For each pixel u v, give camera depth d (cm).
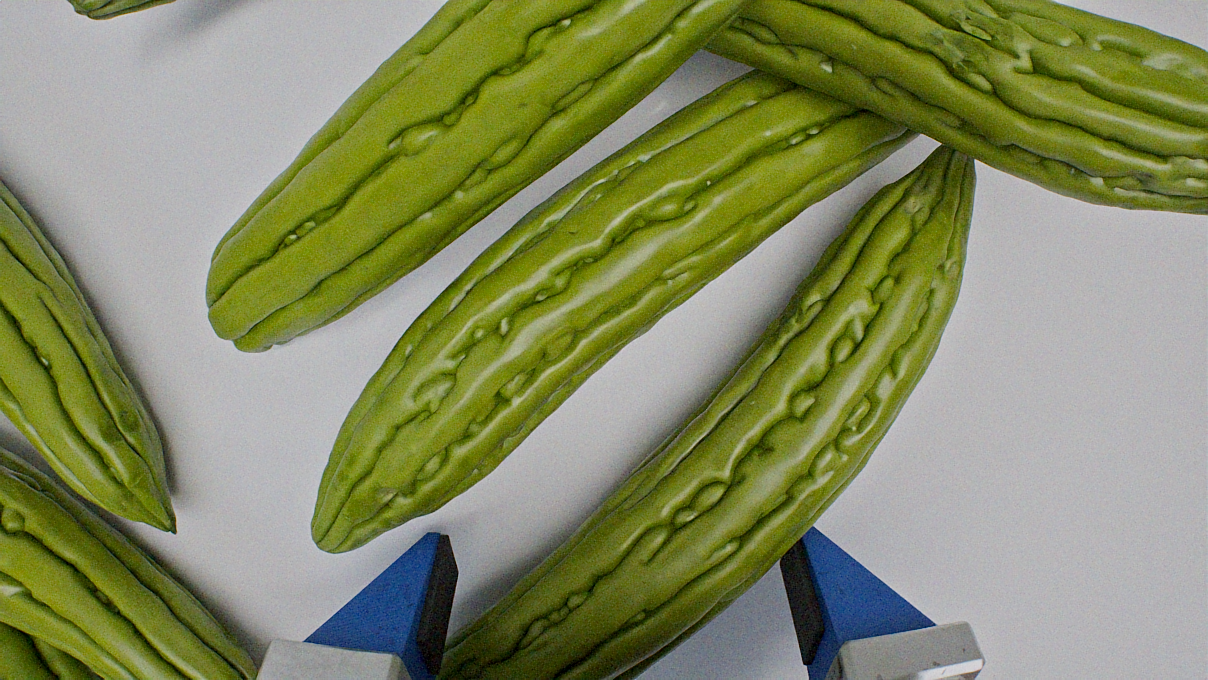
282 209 10.9
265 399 15.5
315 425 15.5
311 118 15.3
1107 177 8.2
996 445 16.0
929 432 15.9
